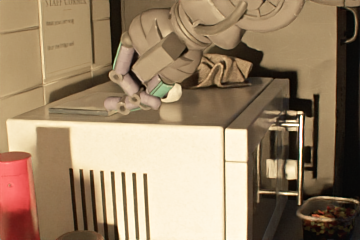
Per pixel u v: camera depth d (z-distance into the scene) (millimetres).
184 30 393
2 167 661
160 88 443
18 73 971
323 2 342
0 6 909
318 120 1277
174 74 424
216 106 897
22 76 984
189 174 784
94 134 814
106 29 1305
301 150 1051
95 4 1245
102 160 819
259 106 897
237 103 916
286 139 1160
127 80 447
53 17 1064
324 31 1233
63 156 836
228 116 822
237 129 753
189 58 414
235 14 341
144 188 808
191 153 777
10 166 661
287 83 1147
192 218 797
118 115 854
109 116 849
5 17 925
